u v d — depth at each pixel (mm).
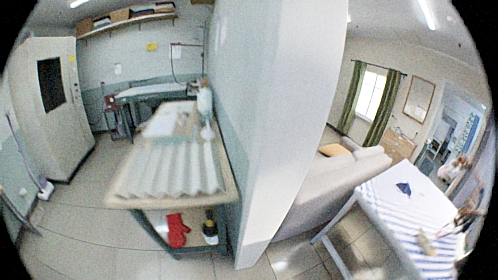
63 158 984
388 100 1780
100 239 756
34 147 573
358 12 1148
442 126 2428
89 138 1627
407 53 1178
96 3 697
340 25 168
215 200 468
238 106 447
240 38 370
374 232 1052
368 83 2212
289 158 301
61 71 774
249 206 367
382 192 639
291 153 295
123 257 722
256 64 280
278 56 184
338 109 3194
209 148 658
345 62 2668
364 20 1287
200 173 520
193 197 453
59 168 890
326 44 186
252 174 325
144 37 1733
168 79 2300
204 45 2082
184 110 1138
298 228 913
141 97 1772
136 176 455
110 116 2224
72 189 1044
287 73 201
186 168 541
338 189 751
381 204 561
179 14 1707
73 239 589
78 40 1118
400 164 922
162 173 518
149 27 1663
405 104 1506
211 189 477
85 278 373
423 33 557
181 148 659
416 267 189
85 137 1518
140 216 484
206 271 827
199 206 1127
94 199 1083
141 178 460
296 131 267
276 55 183
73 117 1200
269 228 486
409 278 408
